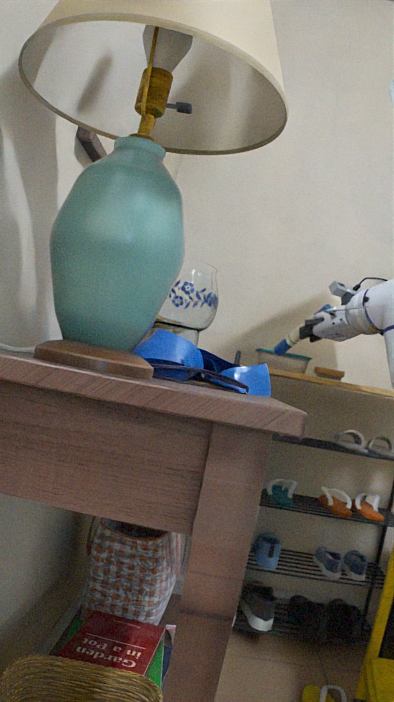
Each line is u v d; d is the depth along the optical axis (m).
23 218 0.757
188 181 2.007
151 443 0.507
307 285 1.978
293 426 0.466
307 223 1.990
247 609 1.729
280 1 2.040
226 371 0.800
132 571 1.174
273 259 1.985
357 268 1.977
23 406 0.511
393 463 1.939
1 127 0.628
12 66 0.613
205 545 0.486
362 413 1.950
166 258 0.548
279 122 0.623
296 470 1.945
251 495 0.487
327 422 1.952
